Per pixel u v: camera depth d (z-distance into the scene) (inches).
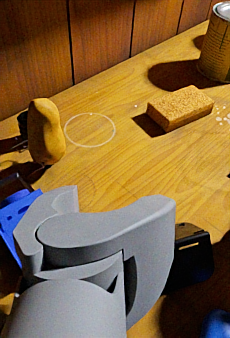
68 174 17.08
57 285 5.71
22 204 12.52
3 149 18.16
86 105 21.39
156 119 20.05
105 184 16.71
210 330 10.81
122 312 6.11
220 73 23.56
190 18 29.77
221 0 32.27
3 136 18.91
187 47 27.89
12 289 12.73
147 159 18.13
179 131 19.96
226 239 14.76
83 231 6.96
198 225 15.22
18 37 17.43
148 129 19.96
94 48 22.46
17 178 16.35
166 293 12.90
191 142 19.30
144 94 22.60
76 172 17.20
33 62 19.19
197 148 18.96
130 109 21.31
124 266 8.04
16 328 4.98
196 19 30.71
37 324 4.87
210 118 21.03
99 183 16.74
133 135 19.50
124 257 7.15
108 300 5.83
